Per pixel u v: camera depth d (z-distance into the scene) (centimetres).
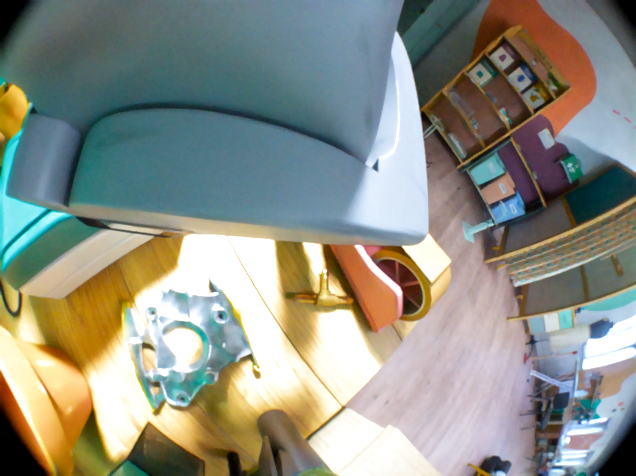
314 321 23.3
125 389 11.4
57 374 5.3
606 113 67.0
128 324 13.8
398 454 14.6
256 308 21.1
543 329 175.4
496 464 82.7
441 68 208.2
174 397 13.4
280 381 19.1
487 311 164.4
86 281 13.2
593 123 88.0
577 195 123.4
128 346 12.9
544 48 95.7
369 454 14.2
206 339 17.0
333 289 25.8
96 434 6.3
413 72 239.2
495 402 131.7
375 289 22.7
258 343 19.8
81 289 12.6
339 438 19.0
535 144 161.8
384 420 87.9
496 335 161.5
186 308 17.6
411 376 105.6
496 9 109.6
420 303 20.9
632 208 44.7
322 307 24.3
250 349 18.3
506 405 139.2
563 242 113.1
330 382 21.1
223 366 16.7
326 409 19.5
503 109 164.2
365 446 16.0
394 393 97.0
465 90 199.1
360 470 12.5
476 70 162.2
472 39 156.9
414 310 21.9
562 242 114.3
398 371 103.5
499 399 136.0
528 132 163.2
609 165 85.6
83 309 12.1
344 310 25.4
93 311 12.7
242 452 13.7
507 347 167.4
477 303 159.4
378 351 25.1
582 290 109.8
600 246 79.5
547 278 173.6
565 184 145.4
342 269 26.8
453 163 232.0
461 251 171.3
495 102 177.9
